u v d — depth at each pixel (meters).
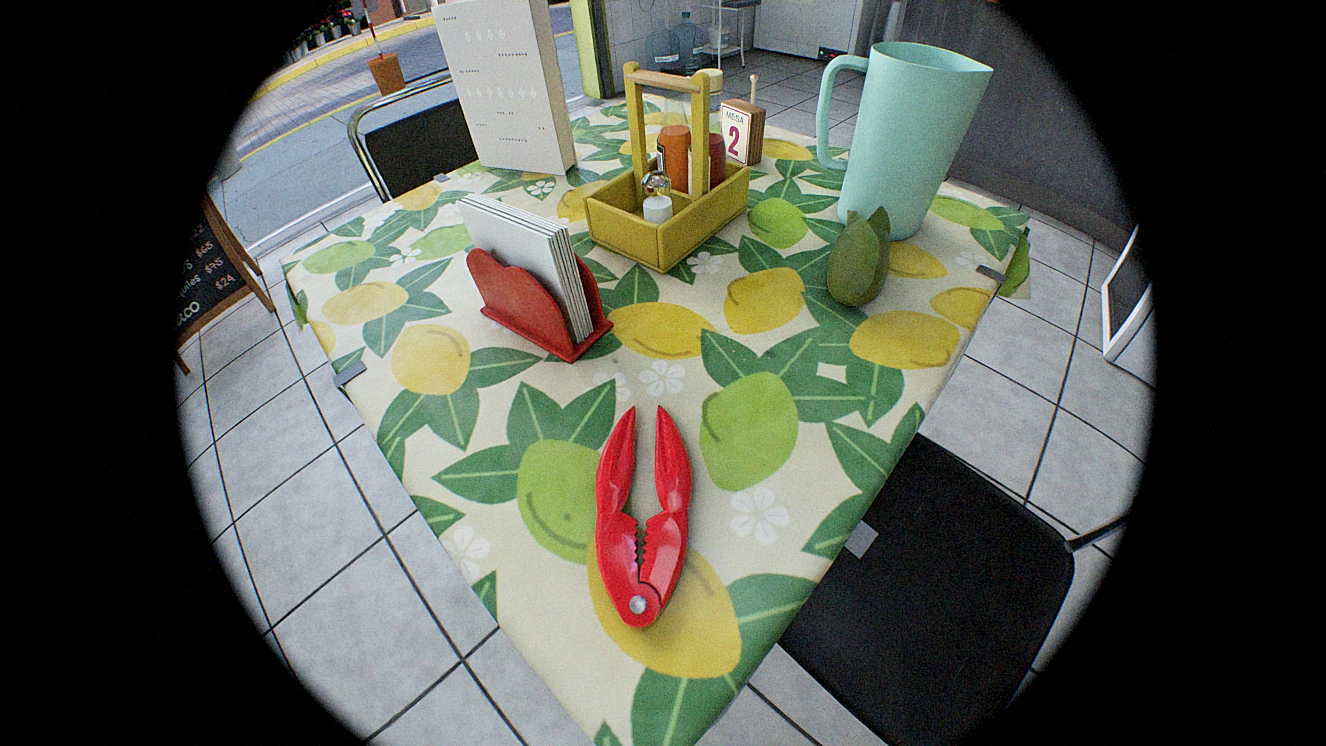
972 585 0.508
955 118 0.397
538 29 0.517
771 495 0.315
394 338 0.445
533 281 0.355
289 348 1.517
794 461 0.332
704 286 0.475
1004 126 1.805
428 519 0.313
